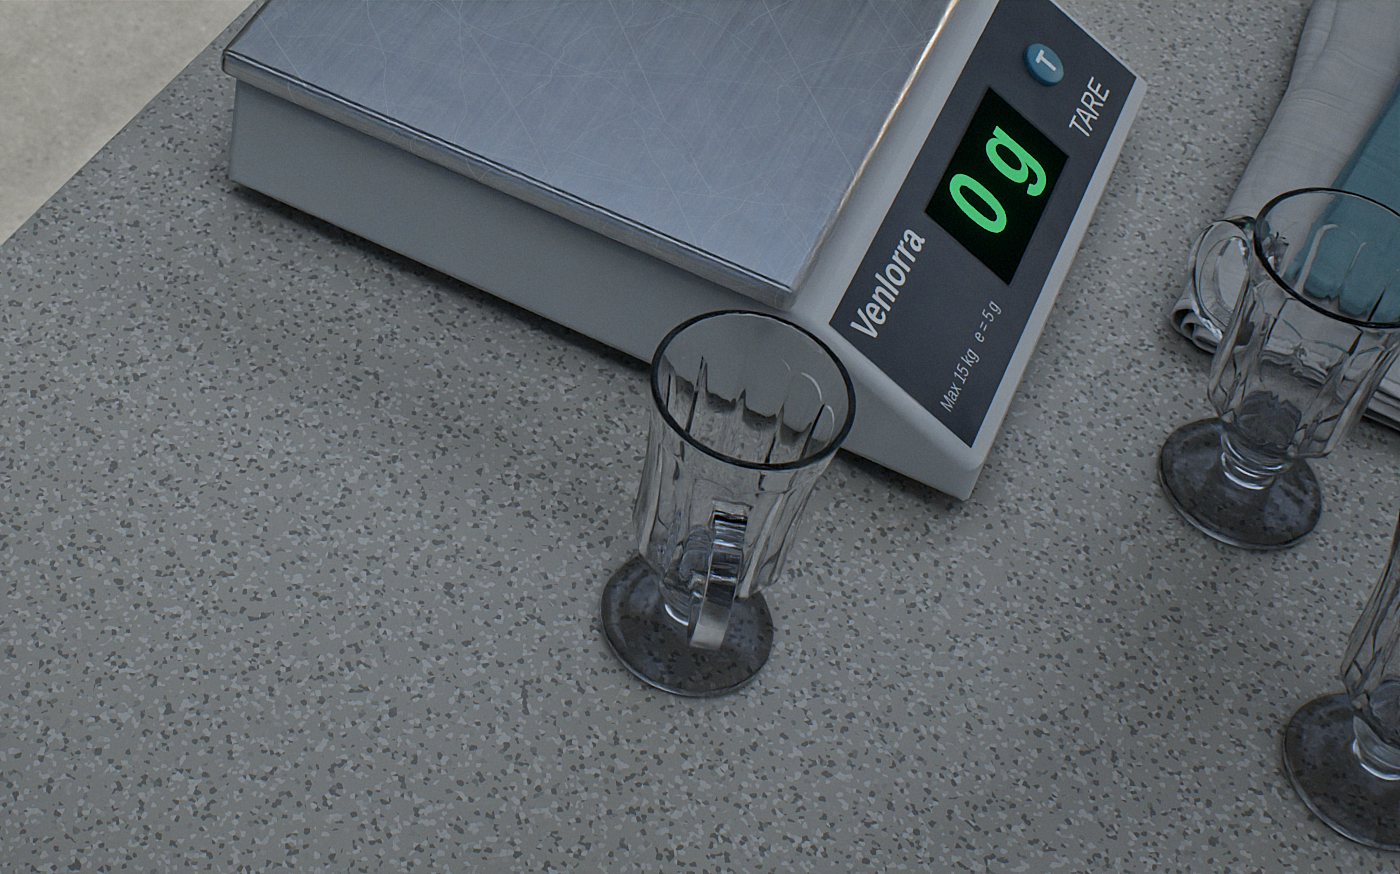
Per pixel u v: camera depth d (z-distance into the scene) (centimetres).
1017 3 129.8
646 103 117.8
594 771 103.5
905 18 123.9
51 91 258.1
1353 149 131.4
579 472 114.5
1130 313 124.9
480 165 114.1
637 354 117.5
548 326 120.6
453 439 115.1
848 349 112.1
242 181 123.0
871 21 123.5
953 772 105.1
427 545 110.8
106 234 122.0
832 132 117.6
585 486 113.9
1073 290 125.6
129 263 120.8
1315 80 135.5
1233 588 113.4
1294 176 129.6
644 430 116.6
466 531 111.5
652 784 103.4
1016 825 103.6
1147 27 140.6
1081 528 115.0
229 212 123.8
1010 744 106.4
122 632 106.1
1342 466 119.1
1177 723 107.9
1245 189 129.4
